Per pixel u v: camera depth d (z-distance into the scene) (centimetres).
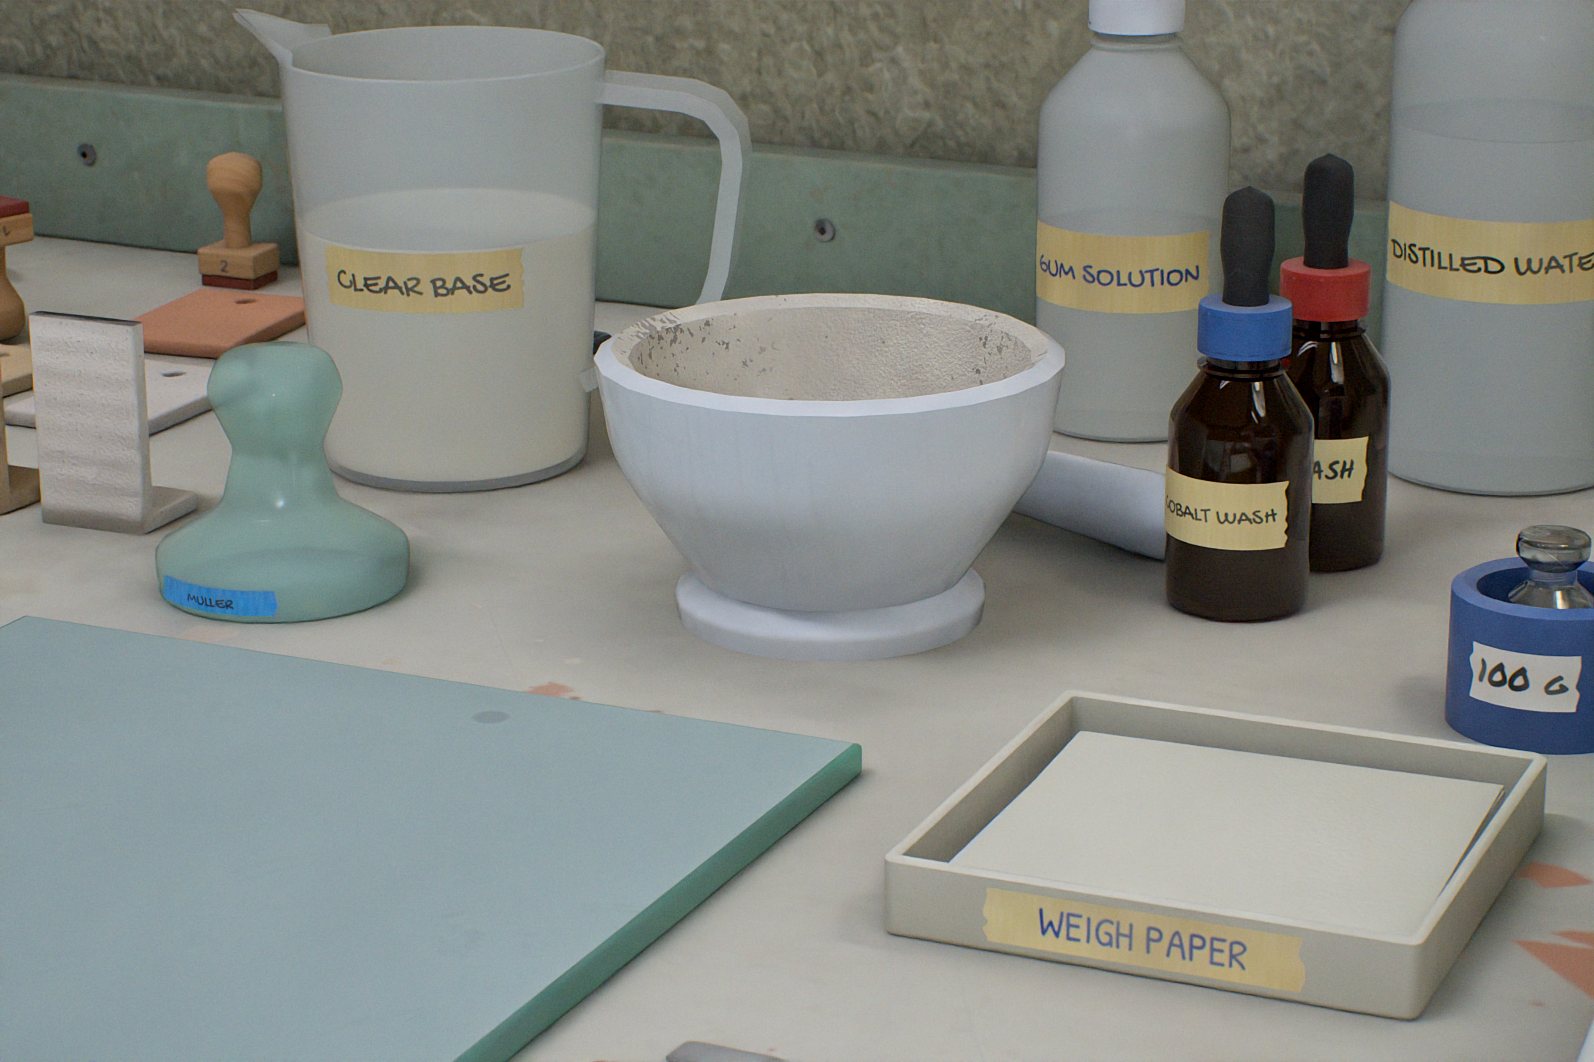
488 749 87.0
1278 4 120.6
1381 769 85.0
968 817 81.8
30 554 104.5
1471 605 88.8
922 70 126.9
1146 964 76.0
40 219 143.6
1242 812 82.1
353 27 136.9
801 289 129.3
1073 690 87.8
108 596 100.8
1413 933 74.1
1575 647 87.8
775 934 78.5
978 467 93.3
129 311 132.2
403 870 79.9
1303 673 94.3
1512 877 81.3
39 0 143.1
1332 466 101.1
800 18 128.5
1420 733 90.1
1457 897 76.2
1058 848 80.1
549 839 81.5
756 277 130.0
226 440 115.8
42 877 79.6
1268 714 91.4
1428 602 99.8
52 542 105.6
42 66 143.9
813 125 129.4
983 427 92.9
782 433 91.5
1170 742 86.3
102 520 106.5
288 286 135.8
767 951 77.6
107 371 105.0
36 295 134.6
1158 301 113.4
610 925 77.0
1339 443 100.9
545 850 80.9
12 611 99.6
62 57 143.3
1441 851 79.8
